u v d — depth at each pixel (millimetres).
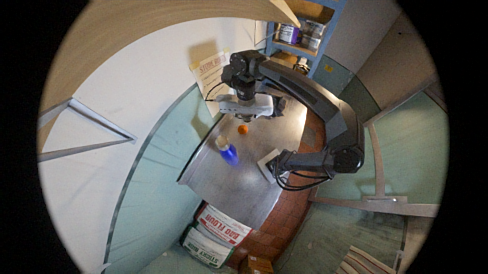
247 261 647
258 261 661
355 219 280
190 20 94
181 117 295
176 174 387
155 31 63
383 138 263
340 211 473
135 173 167
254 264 594
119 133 100
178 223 548
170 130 271
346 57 600
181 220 589
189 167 425
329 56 801
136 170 170
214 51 239
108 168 80
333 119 93
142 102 136
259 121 613
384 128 258
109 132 75
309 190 1165
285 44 397
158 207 295
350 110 84
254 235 940
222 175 486
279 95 723
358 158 67
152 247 238
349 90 867
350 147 75
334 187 722
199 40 164
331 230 424
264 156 523
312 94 101
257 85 723
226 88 449
